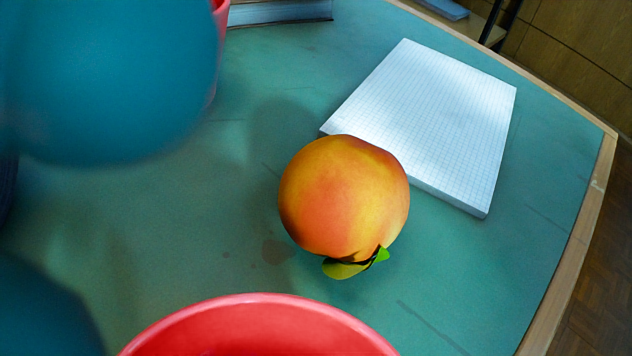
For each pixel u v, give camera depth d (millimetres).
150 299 196
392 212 190
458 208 272
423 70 380
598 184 316
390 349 107
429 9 1813
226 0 249
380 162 192
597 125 389
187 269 213
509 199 286
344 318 113
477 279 233
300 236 196
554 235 267
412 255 241
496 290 229
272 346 137
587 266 1144
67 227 216
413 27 469
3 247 195
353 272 182
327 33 423
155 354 104
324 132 294
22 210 216
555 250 257
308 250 212
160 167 261
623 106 1602
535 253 253
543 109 387
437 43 449
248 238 234
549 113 384
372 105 327
